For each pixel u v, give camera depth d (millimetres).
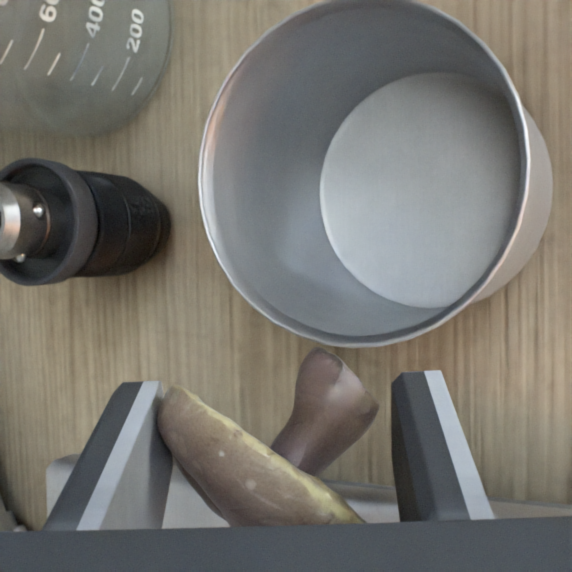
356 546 86
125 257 332
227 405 360
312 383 153
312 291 289
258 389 353
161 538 89
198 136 362
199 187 263
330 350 338
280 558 85
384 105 321
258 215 289
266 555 86
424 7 229
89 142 388
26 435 413
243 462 129
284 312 258
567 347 297
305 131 310
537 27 297
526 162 218
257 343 353
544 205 274
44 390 406
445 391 142
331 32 260
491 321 308
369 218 326
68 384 399
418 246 318
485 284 224
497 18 303
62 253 307
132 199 332
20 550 89
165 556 87
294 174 314
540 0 296
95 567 86
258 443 129
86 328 393
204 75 359
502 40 302
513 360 305
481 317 310
